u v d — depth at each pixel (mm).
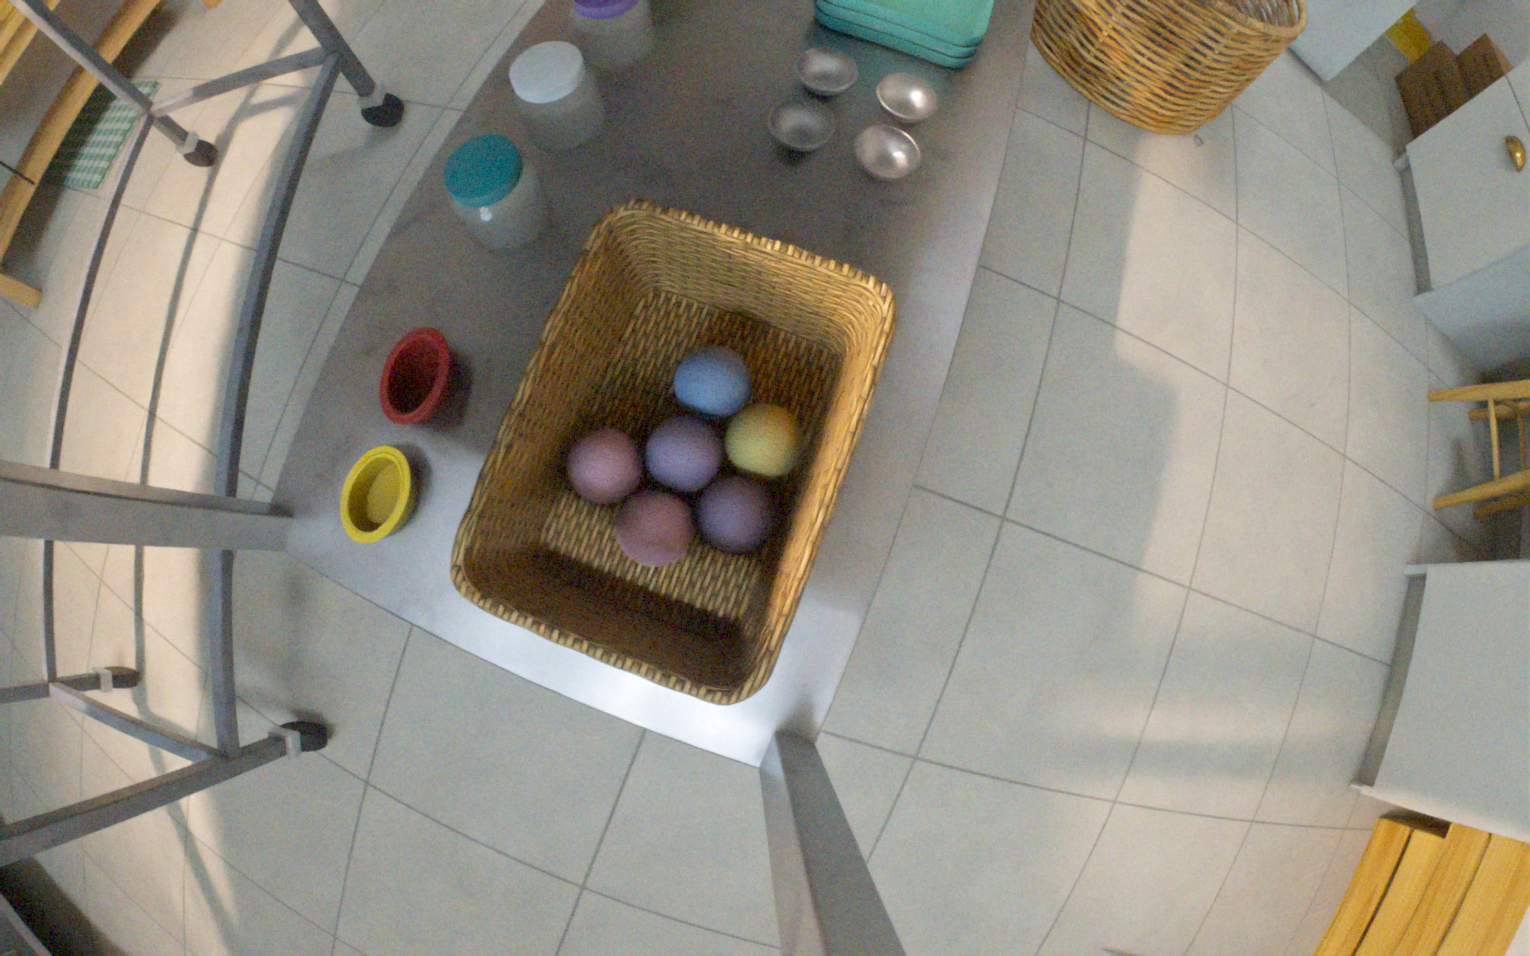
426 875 670
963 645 740
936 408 563
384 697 713
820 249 585
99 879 605
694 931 670
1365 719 714
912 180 601
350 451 545
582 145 602
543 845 687
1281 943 640
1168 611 749
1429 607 658
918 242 589
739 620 522
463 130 605
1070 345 808
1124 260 833
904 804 705
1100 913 671
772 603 440
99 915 585
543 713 717
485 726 712
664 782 707
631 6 541
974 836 697
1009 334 808
